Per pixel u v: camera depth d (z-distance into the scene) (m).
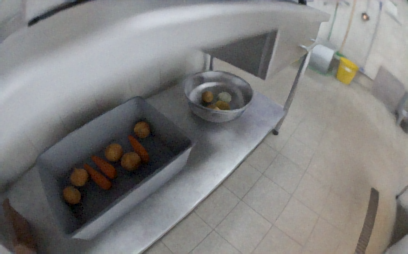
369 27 1.435
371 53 1.607
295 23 0.311
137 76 0.922
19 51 0.092
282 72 1.808
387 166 0.969
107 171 0.622
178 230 0.715
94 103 0.804
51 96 0.085
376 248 0.530
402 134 1.288
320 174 0.943
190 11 0.135
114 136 0.771
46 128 0.644
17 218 0.353
